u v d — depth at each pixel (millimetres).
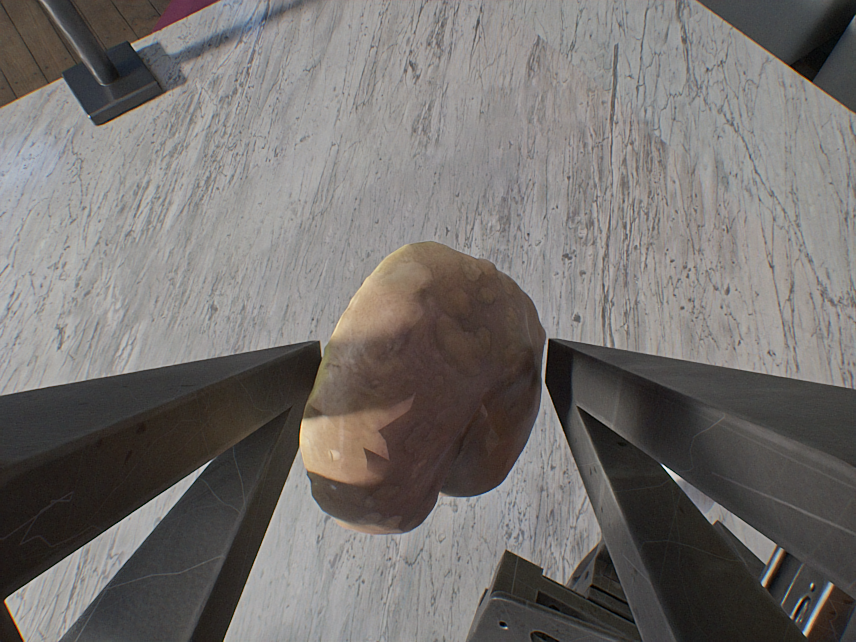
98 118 438
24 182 424
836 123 420
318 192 411
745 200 396
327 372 83
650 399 68
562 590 196
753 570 228
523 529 314
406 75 454
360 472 85
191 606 69
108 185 420
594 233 389
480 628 190
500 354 95
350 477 85
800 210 391
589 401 89
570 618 175
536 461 328
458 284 90
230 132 437
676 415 62
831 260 374
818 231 384
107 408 56
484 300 94
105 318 375
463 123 432
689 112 429
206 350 364
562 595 194
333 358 83
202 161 426
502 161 416
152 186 418
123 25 1517
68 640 66
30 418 51
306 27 481
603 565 207
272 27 482
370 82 453
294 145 429
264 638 297
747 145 415
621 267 378
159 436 58
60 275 390
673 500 80
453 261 92
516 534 313
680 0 478
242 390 77
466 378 90
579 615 191
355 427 83
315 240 394
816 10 598
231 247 394
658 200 398
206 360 85
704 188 401
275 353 93
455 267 92
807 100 430
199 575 72
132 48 461
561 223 393
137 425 54
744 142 416
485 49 463
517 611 180
